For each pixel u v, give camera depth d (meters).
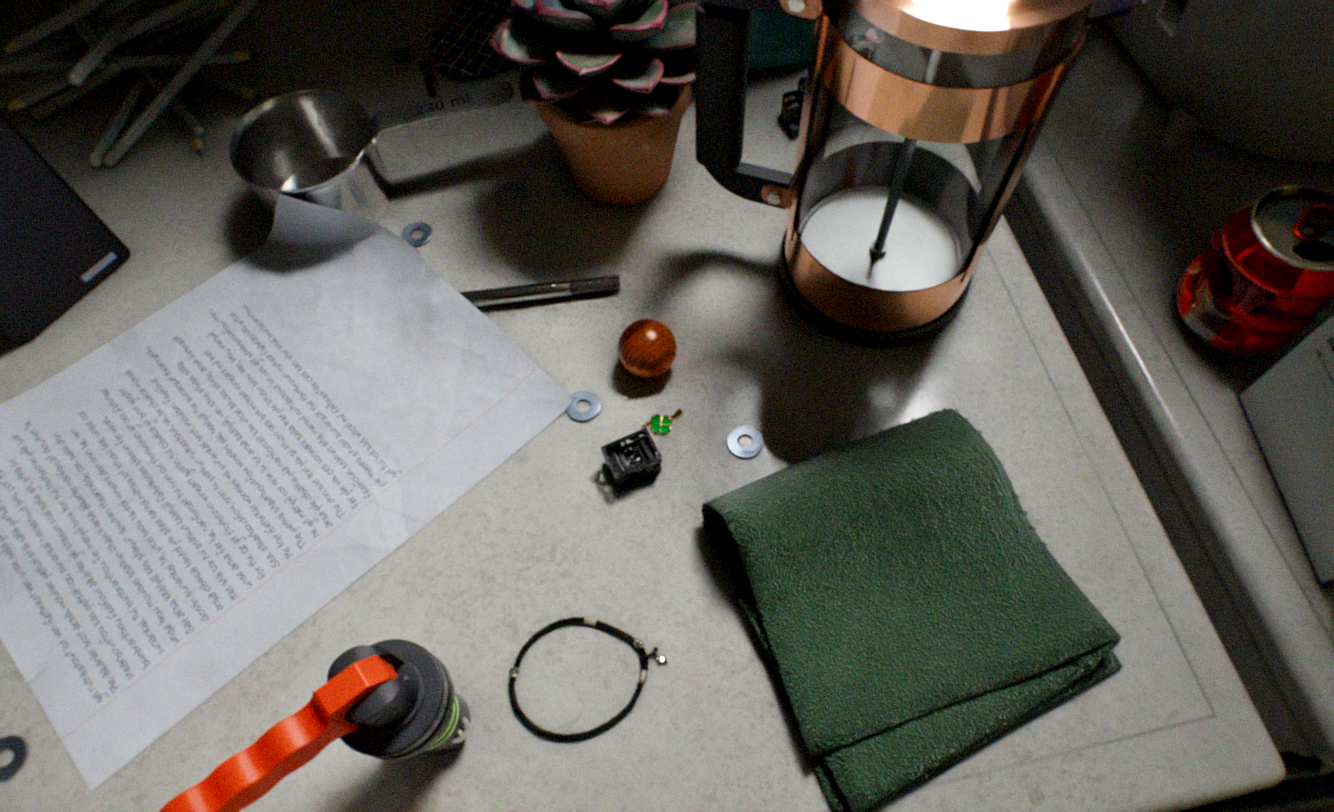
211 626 0.402
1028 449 0.442
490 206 0.523
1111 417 0.493
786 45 0.555
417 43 0.594
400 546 0.420
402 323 0.480
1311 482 0.406
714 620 0.401
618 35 0.411
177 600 0.408
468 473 0.438
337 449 0.445
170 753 0.376
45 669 0.393
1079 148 0.541
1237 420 0.448
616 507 0.429
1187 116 0.506
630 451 0.433
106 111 0.566
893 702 0.372
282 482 0.437
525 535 0.422
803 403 0.456
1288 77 0.477
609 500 0.431
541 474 0.438
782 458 0.441
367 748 0.304
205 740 0.379
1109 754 0.372
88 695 0.388
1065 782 0.367
